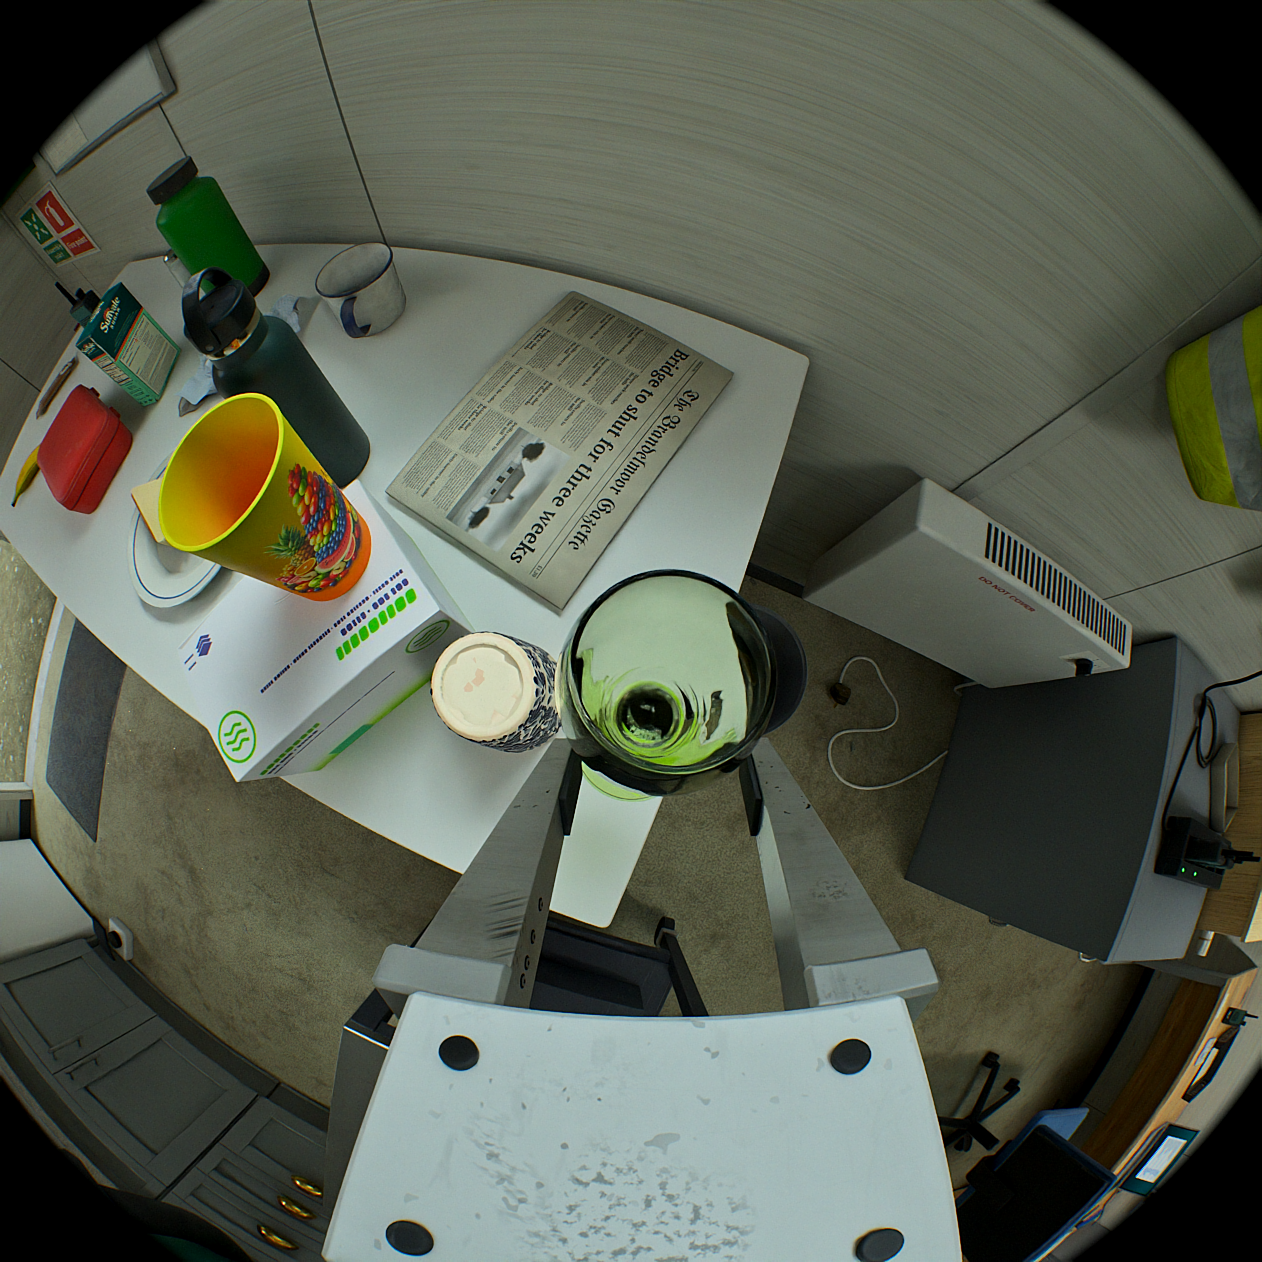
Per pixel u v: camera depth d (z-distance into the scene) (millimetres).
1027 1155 499
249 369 256
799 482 772
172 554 414
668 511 456
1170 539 404
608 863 407
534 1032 63
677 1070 56
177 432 440
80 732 1013
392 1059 55
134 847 988
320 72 207
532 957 107
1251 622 366
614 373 461
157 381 426
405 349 468
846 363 494
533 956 108
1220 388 160
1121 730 630
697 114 262
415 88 255
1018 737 930
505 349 474
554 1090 53
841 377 519
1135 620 598
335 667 292
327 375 459
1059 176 158
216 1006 933
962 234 271
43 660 1030
